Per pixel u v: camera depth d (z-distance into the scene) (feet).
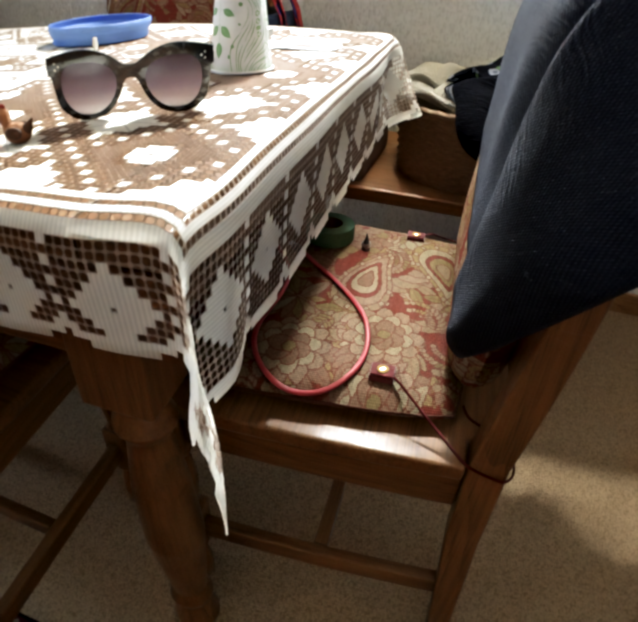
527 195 1.193
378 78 2.456
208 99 1.705
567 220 1.069
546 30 1.245
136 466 1.830
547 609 2.769
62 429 3.751
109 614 2.693
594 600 2.795
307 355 2.083
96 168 1.217
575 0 1.142
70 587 2.797
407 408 1.942
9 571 2.830
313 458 2.047
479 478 1.844
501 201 1.328
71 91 1.462
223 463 3.599
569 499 3.387
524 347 1.602
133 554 3.009
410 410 1.940
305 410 2.024
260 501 3.369
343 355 2.085
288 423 1.970
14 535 3.026
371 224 5.472
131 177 1.151
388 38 2.859
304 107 1.613
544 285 1.159
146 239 0.969
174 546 2.072
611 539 3.122
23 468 3.443
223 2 1.859
